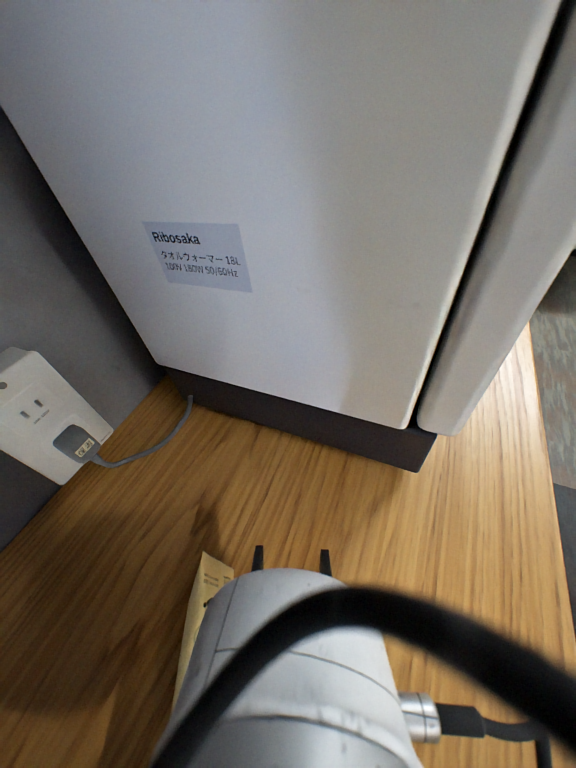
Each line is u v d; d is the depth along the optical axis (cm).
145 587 23.8
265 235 15.0
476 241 13.7
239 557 24.4
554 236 10.5
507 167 11.2
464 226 11.2
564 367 137.5
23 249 23.8
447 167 10.2
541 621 19.5
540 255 11.1
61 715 19.4
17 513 28.1
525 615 19.7
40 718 19.4
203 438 33.0
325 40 9.3
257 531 25.6
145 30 11.0
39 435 25.1
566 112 8.5
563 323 157.2
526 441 27.9
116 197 17.2
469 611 20.2
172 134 13.3
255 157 12.6
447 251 12.1
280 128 11.4
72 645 21.8
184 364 28.2
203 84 11.5
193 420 35.0
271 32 9.7
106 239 20.2
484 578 21.4
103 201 17.8
